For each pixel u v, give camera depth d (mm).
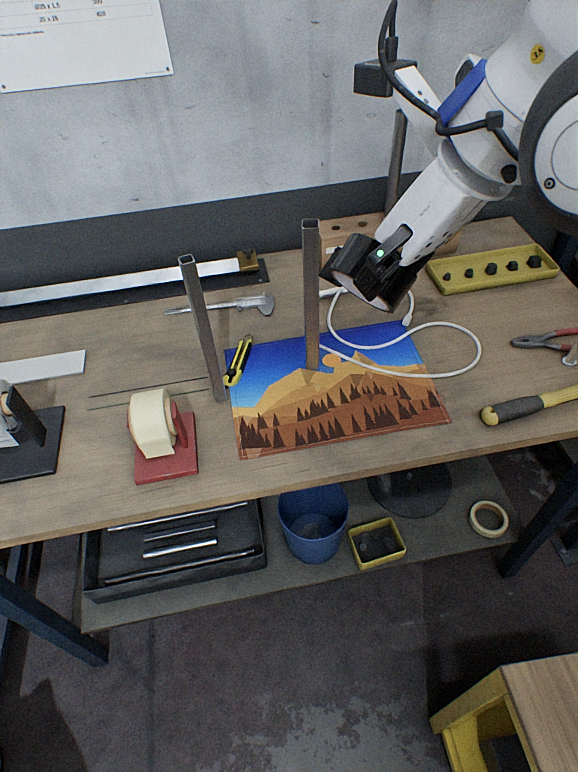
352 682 1329
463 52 938
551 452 1757
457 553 1325
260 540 1366
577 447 1515
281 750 1242
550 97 262
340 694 1312
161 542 1377
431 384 880
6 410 743
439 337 957
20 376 935
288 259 1147
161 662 1382
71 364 949
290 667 1358
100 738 1278
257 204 1090
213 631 1427
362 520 1395
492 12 898
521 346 925
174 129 943
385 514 1403
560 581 1472
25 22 785
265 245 1173
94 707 1322
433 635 1393
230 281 1099
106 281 1089
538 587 1464
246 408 865
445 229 450
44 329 1028
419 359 921
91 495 769
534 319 977
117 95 884
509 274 1067
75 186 989
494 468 1726
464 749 1109
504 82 348
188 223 1094
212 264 1109
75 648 1227
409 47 914
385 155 1061
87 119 904
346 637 1400
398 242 459
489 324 974
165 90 892
